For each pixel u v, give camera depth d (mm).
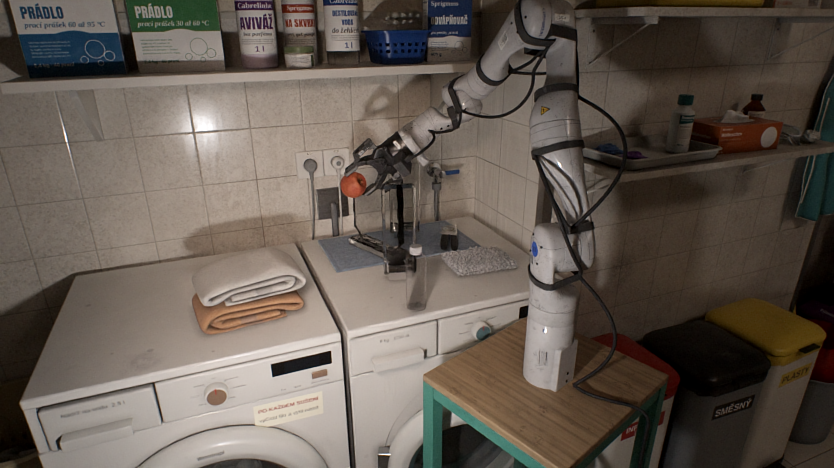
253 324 1150
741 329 1662
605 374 1058
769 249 1924
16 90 1050
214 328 1122
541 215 1461
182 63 1208
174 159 1420
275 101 1466
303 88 1482
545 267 919
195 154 1436
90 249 1419
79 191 1360
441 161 1731
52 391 947
